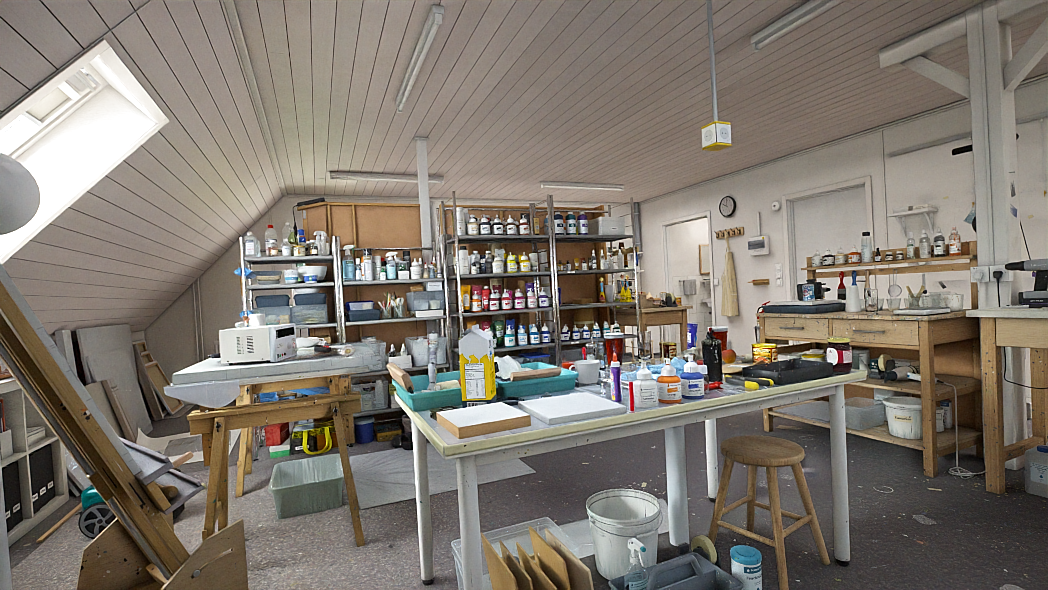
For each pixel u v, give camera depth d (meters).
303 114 3.631
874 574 1.748
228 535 1.449
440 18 2.373
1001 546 1.868
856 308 3.079
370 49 2.752
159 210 3.384
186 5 2.021
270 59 2.792
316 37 2.593
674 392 1.464
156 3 1.872
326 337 3.941
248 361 2.185
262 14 2.356
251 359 2.187
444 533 2.249
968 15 2.632
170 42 2.118
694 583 1.638
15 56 1.539
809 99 3.880
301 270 3.709
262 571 1.997
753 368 1.795
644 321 4.530
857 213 4.989
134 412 4.243
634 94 3.607
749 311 6.232
